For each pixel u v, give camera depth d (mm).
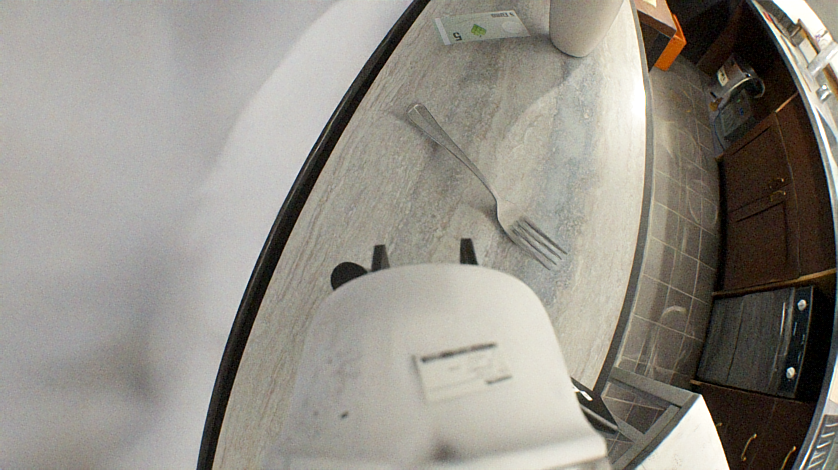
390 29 313
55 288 69
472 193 247
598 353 193
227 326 235
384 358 52
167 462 156
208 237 188
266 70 181
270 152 224
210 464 210
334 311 69
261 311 249
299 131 249
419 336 55
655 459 157
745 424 355
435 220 246
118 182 104
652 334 980
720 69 1031
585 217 226
